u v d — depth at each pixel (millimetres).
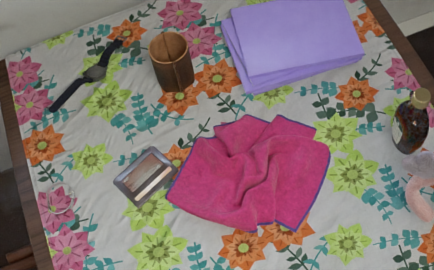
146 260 984
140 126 1108
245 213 969
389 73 1113
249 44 1128
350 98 1094
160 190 1043
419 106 909
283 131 1065
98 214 1032
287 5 1165
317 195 1008
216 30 1198
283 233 985
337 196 1006
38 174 1080
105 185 1057
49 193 1060
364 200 998
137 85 1152
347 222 982
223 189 1022
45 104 1153
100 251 999
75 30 1236
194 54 1174
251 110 1102
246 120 1075
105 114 1128
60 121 1131
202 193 1028
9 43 1419
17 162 1098
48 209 1045
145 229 1011
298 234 981
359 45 1104
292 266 956
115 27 1228
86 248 1003
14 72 1200
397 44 1144
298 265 956
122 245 1000
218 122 1096
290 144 1037
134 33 1215
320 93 1105
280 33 1134
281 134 1062
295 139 1031
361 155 1038
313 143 1031
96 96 1150
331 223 984
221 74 1146
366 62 1129
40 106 1152
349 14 1188
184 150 1076
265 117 1092
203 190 1031
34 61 1208
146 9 1243
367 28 1167
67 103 1149
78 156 1090
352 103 1089
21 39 1425
